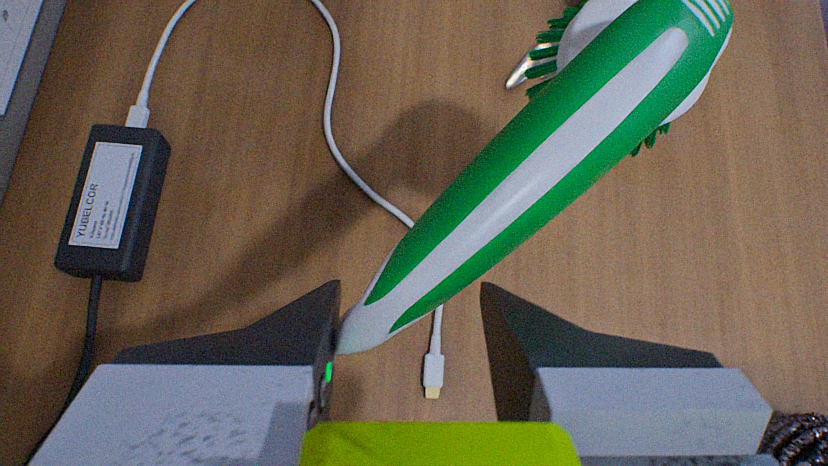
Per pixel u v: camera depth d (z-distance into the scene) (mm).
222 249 387
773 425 336
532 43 449
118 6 444
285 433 88
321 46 440
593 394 98
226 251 387
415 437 72
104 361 361
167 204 395
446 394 364
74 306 371
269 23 445
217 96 423
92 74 425
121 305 373
